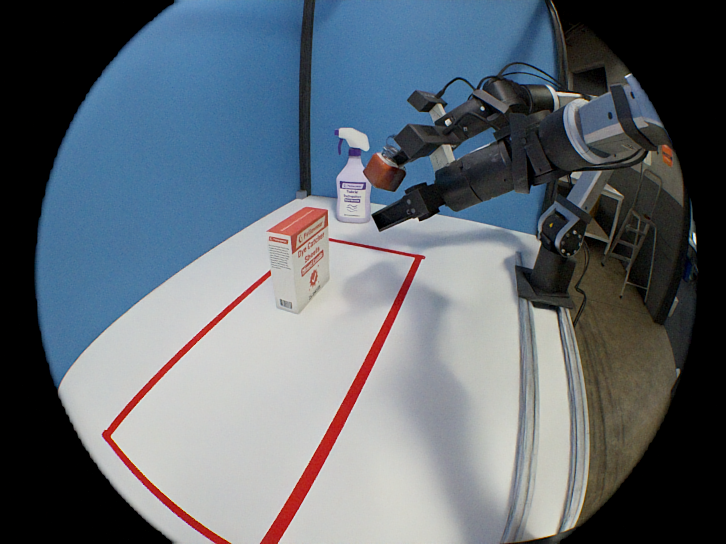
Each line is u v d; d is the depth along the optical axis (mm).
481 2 567
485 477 279
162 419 313
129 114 378
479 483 273
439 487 274
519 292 565
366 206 865
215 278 619
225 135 670
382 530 229
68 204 298
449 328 514
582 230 475
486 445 319
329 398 386
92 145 315
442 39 693
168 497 212
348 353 460
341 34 775
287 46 752
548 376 409
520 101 370
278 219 907
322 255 577
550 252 528
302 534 218
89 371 337
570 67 4305
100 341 407
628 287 2340
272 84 766
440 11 637
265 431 332
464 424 350
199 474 259
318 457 308
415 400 387
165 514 183
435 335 499
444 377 421
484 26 619
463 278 654
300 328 503
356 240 793
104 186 383
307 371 425
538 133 238
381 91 846
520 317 539
